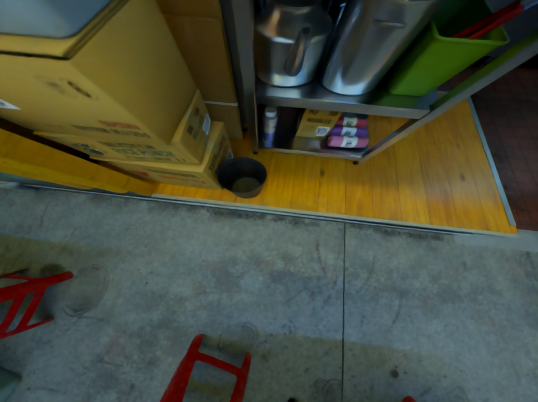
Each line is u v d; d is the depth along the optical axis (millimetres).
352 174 817
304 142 769
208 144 534
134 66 252
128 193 768
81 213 988
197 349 700
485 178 817
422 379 739
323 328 801
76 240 933
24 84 225
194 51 460
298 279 876
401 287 868
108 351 761
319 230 968
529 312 835
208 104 650
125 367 742
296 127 776
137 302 830
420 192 786
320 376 738
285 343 779
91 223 967
